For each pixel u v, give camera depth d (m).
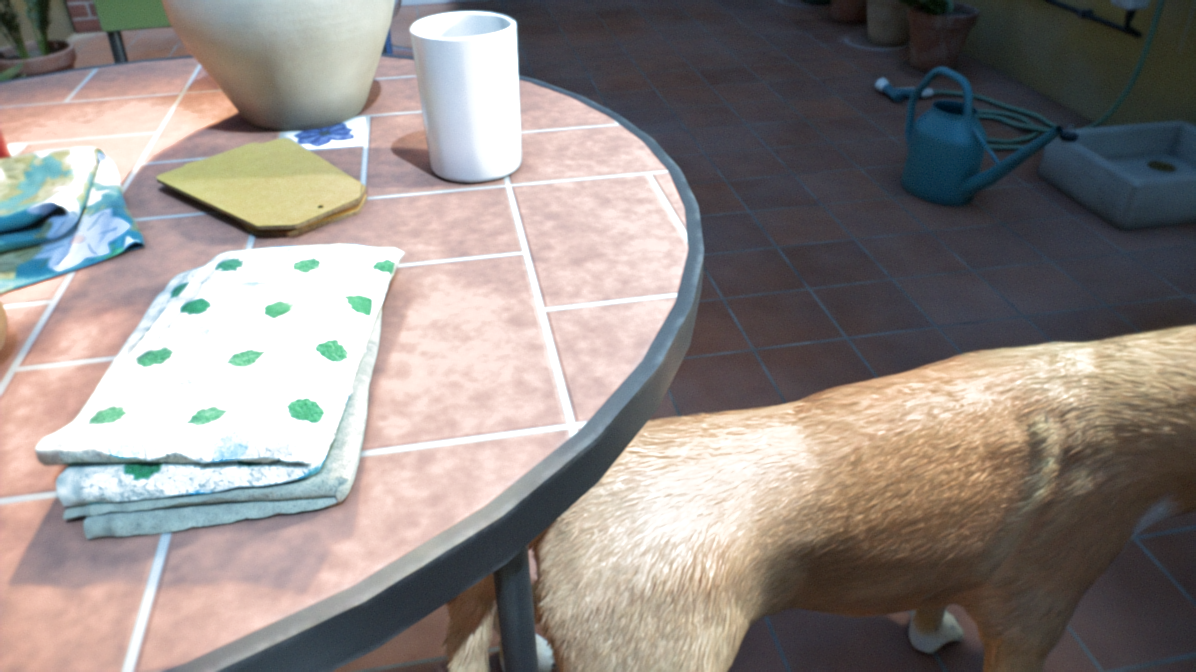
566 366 0.450
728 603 0.713
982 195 2.321
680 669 0.711
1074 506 0.732
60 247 0.554
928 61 3.153
